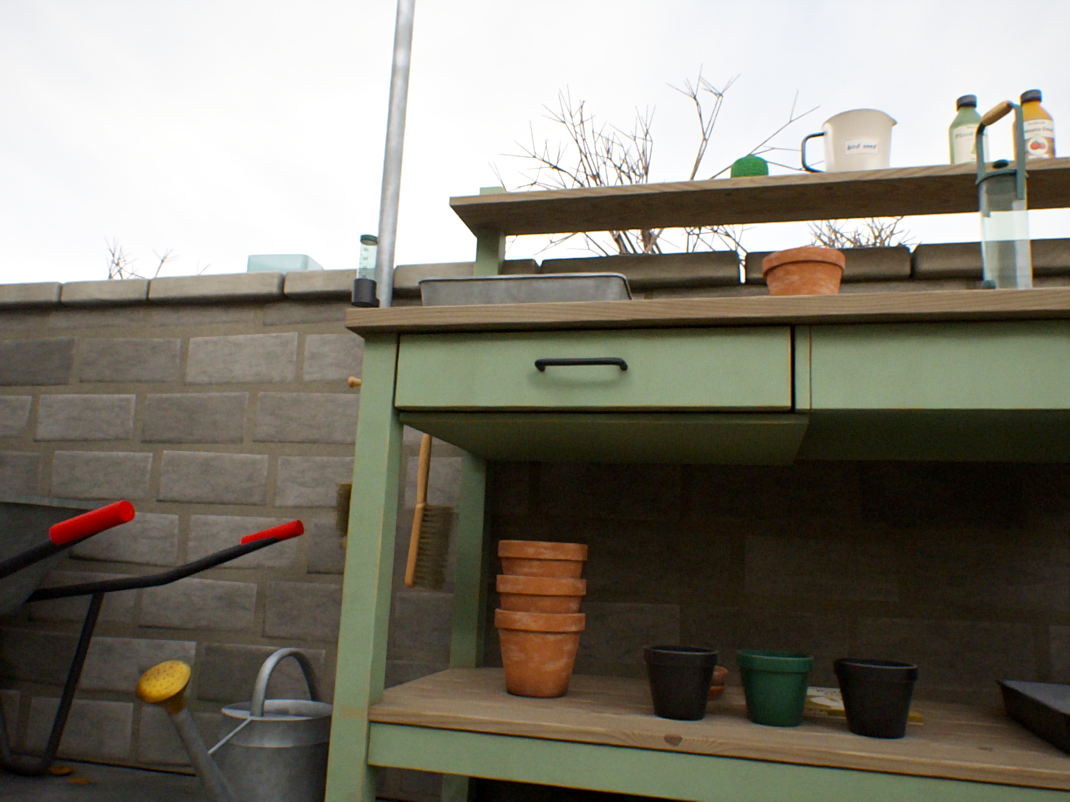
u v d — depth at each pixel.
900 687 1.138
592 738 1.122
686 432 1.282
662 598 1.687
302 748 1.362
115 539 2.014
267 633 1.873
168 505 2.000
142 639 1.948
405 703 1.239
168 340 2.089
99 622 1.984
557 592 1.353
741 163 1.654
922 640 1.558
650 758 1.105
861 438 1.602
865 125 1.580
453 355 1.269
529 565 1.367
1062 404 1.063
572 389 1.214
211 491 1.975
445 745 1.172
